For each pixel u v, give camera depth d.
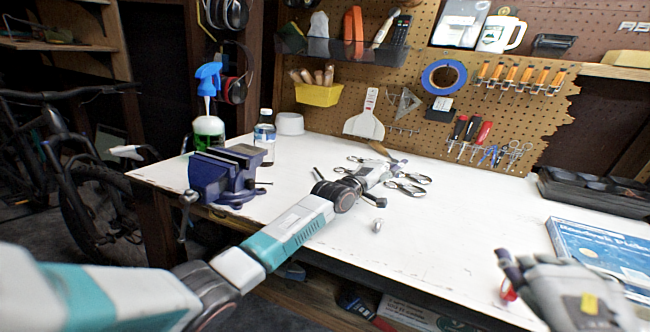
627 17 0.825
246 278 0.434
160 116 1.970
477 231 0.669
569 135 0.996
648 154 0.935
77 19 1.753
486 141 1.003
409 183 0.847
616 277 0.526
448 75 0.967
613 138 0.950
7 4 2.155
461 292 0.491
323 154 1.034
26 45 1.377
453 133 1.015
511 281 0.343
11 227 1.671
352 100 1.141
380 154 1.092
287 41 1.037
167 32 1.646
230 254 0.459
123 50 1.705
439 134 1.058
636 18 0.819
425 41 0.948
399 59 0.907
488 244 0.626
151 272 0.330
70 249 1.558
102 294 0.237
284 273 1.156
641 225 0.773
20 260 0.196
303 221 0.524
